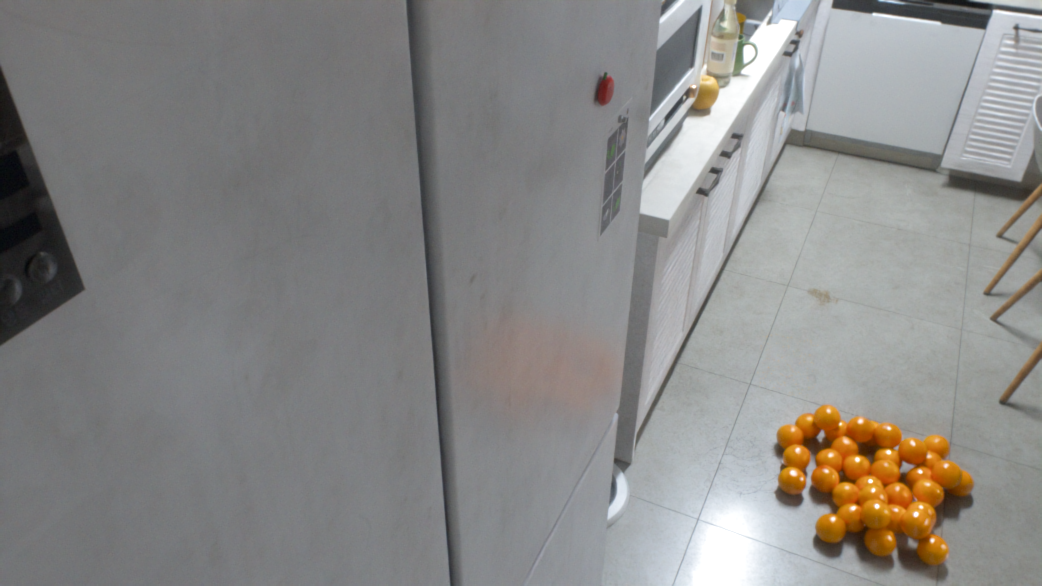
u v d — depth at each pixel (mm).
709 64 2525
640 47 1080
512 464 1057
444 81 643
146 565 480
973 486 2334
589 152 1005
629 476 2417
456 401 835
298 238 528
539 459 1164
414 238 666
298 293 544
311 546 648
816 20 3684
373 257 617
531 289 948
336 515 671
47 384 385
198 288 458
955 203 3648
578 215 1032
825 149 4046
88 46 358
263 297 512
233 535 550
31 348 372
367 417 674
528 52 769
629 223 1267
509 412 993
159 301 435
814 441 2529
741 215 3219
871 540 2178
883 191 3728
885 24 3501
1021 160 3536
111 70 371
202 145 433
